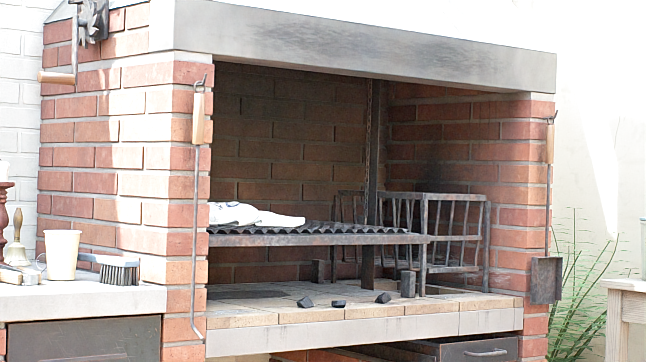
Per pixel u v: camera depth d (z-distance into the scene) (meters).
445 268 3.309
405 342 3.234
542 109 3.356
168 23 2.543
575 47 4.115
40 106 3.113
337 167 3.699
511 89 3.275
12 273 2.451
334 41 2.829
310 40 2.779
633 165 3.895
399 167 3.787
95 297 2.397
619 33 3.958
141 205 2.629
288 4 2.747
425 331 3.060
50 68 3.071
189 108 2.556
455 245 3.569
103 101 2.800
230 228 2.838
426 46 3.038
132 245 2.653
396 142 3.810
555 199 4.171
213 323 2.614
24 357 2.316
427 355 3.138
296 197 3.590
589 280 4.035
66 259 2.566
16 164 3.072
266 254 3.524
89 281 2.587
